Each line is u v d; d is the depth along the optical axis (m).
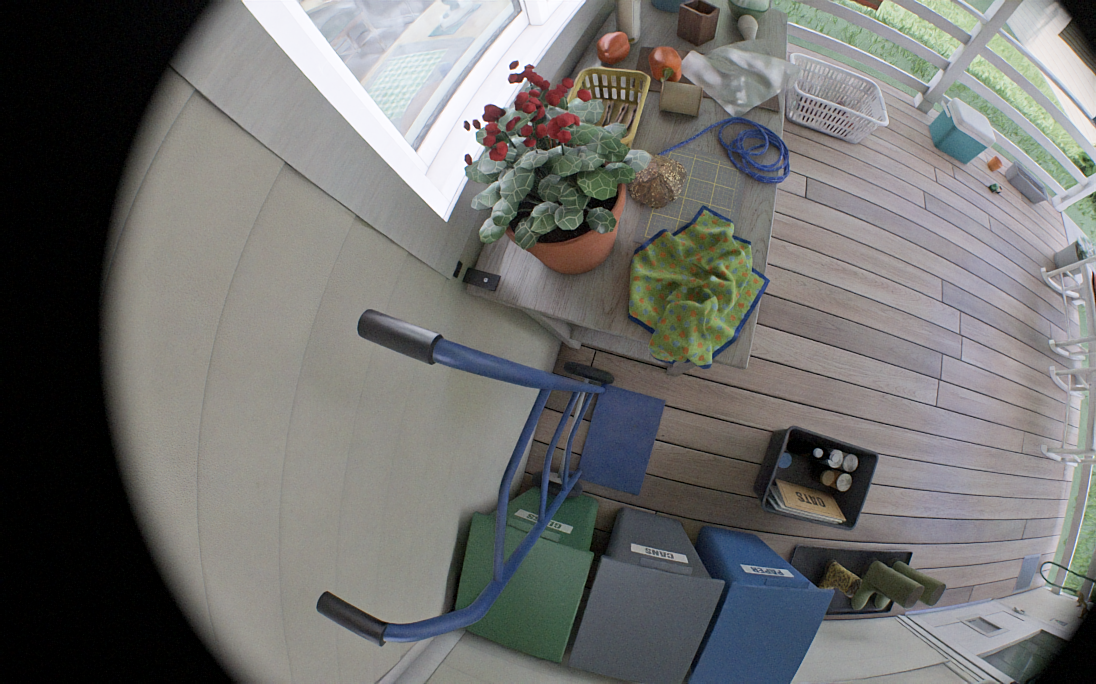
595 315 0.582
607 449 1.349
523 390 1.112
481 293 0.591
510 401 1.009
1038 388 1.363
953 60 1.288
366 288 0.361
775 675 0.657
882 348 1.431
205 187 0.127
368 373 0.399
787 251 1.525
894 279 1.501
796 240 1.537
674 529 1.150
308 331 0.279
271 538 0.222
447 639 0.671
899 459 1.322
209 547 0.137
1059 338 1.429
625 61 0.710
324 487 0.321
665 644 0.694
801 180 1.608
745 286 0.589
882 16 2.117
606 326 0.578
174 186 0.099
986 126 1.380
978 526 1.214
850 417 1.370
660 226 0.611
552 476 1.231
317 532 0.302
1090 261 1.045
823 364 1.420
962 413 1.357
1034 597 0.938
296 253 0.244
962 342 1.433
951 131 1.511
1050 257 1.564
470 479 0.820
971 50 1.126
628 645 0.694
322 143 0.229
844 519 1.114
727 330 0.563
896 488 1.294
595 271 0.598
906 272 1.510
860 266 1.513
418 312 0.485
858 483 1.182
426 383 0.550
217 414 0.171
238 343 0.193
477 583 0.728
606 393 1.393
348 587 0.354
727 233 0.561
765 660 0.672
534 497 1.092
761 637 0.692
